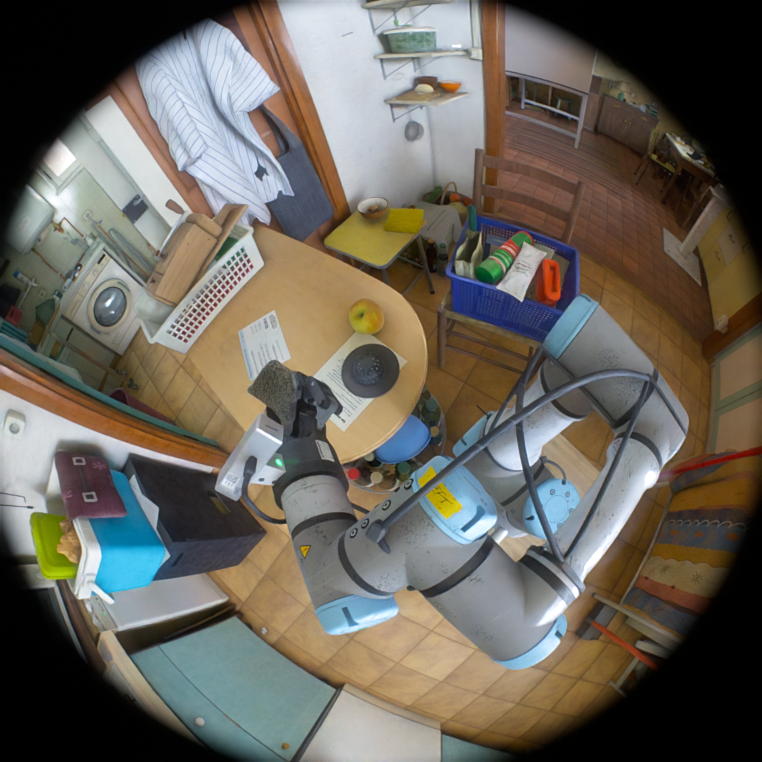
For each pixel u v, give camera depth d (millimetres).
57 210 907
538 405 140
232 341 675
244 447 224
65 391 492
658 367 1130
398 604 1027
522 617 125
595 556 136
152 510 692
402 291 1568
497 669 781
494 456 350
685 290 1224
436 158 1491
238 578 1160
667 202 1581
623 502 145
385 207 1042
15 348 318
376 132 1027
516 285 699
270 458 252
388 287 646
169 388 1652
